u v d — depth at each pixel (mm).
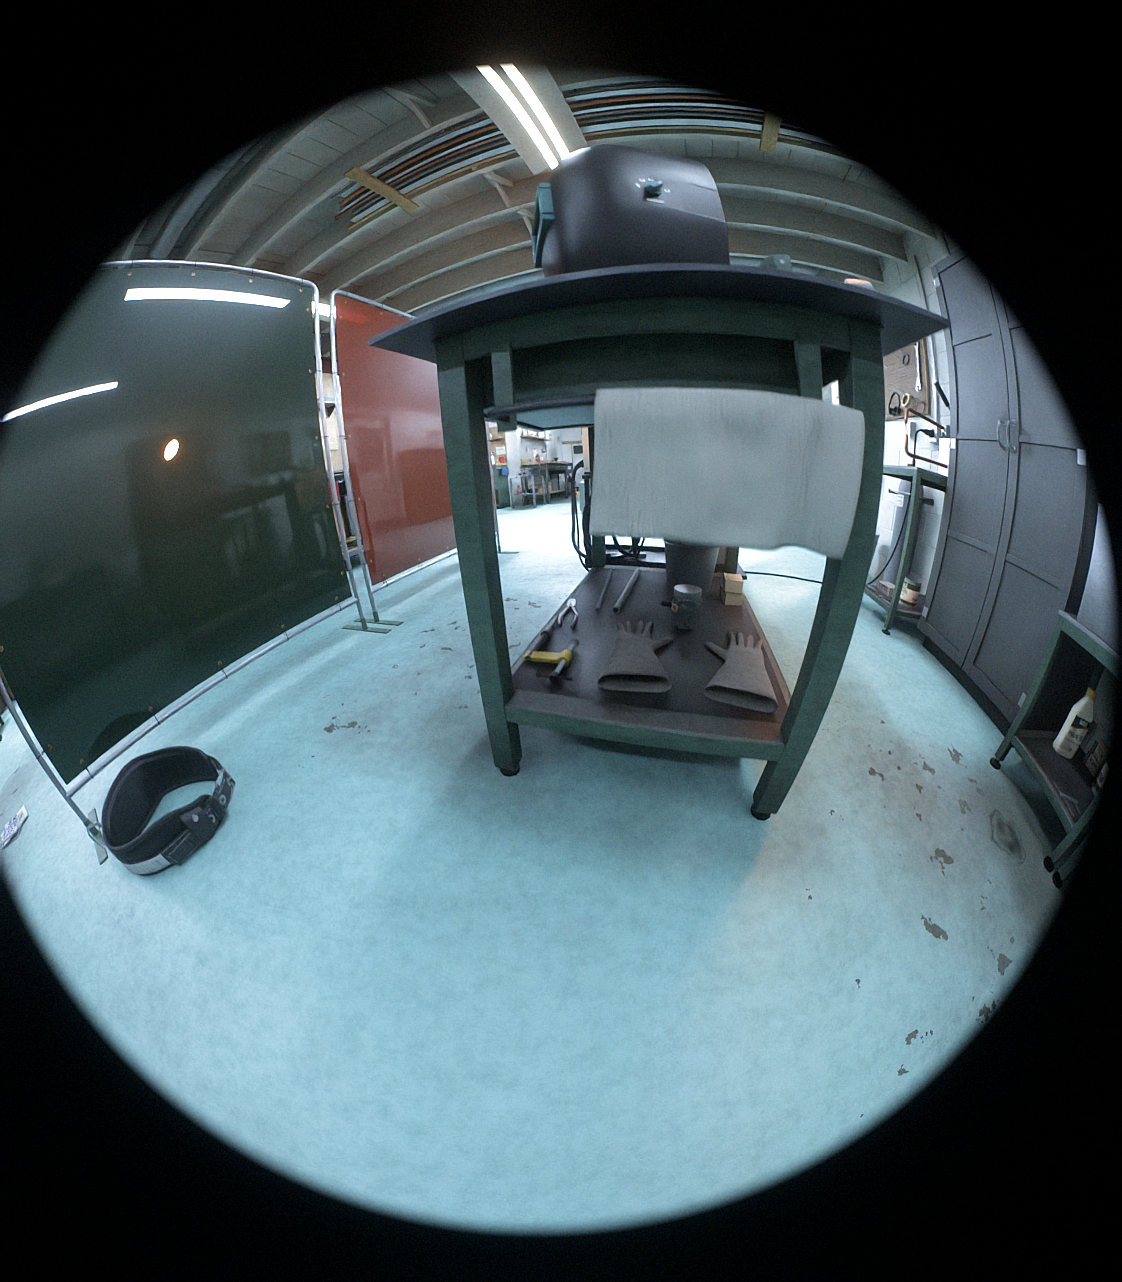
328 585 1393
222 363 676
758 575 2030
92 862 366
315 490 1234
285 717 1014
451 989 376
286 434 1031
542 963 415
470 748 874
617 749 834
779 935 382
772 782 542
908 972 220
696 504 338
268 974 338
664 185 182
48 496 285
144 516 610
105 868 374
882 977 240
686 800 673
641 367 381
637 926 455
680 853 566
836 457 258
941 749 592
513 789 748
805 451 271
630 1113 194
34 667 313
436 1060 272
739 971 350
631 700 660
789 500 300
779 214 764
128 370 380
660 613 1022
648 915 469
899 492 1352
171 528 709
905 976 217
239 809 659
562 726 649
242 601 1013
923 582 1377
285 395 966
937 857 365
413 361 1559
